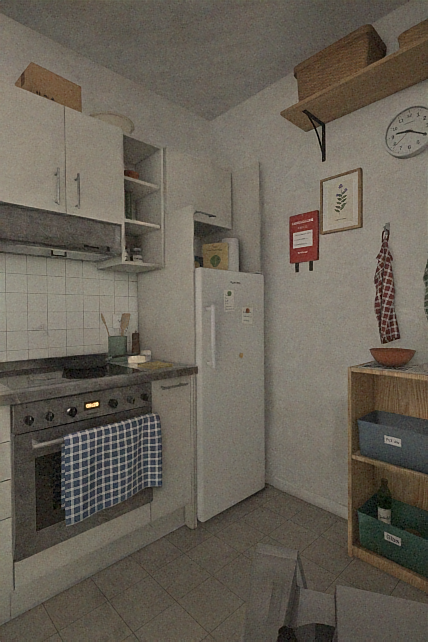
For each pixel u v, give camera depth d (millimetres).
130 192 1971
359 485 1715
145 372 1666
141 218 2201
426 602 1397
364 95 1763
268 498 2191
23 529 1284
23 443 1282
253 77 2235
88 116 1712
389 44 1765
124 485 1490
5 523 1263
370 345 1861
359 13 1763
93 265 2077
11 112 1479
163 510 1750
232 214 2426
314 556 1666
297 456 2207
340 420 1992
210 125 2743
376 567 1591
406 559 1499
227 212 2397
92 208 1729
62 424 1413
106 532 1537
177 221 1962
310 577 1534
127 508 1583
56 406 1363
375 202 1829
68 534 1399
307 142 2117
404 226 1729
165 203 2049
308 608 828
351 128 1916
